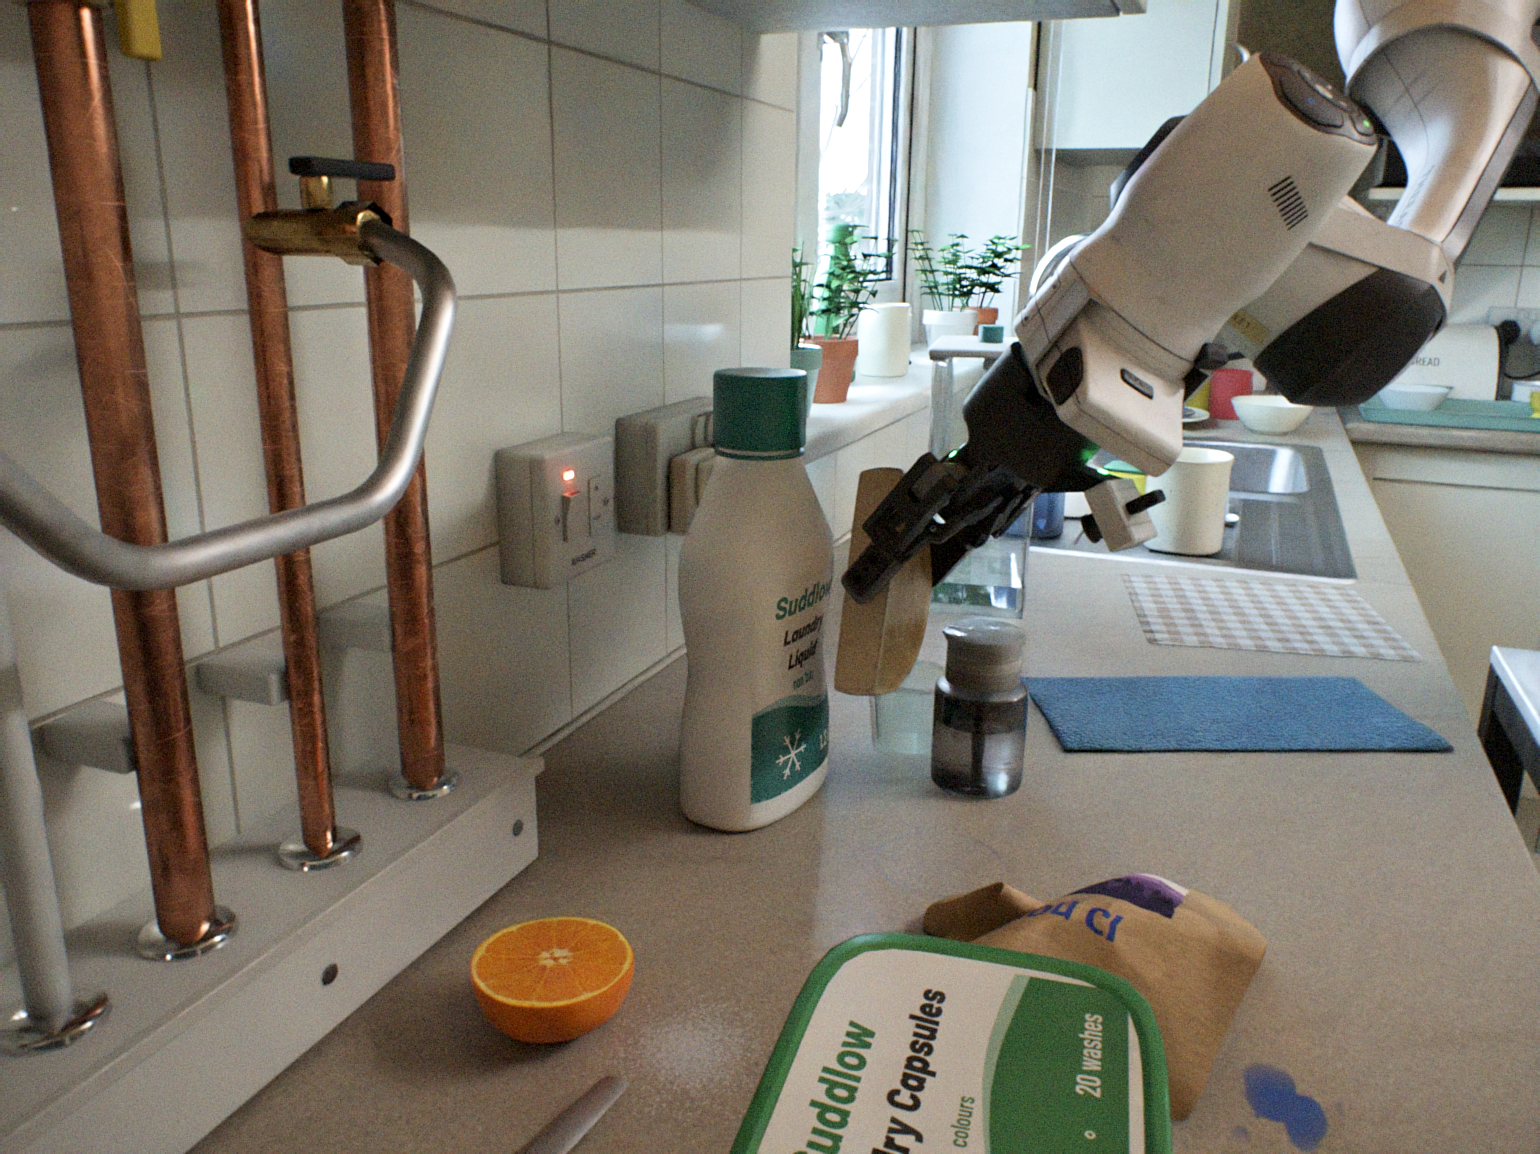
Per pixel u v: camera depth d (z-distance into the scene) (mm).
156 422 498
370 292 540
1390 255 616
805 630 707
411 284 548
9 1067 403
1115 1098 340
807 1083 344
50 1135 391
